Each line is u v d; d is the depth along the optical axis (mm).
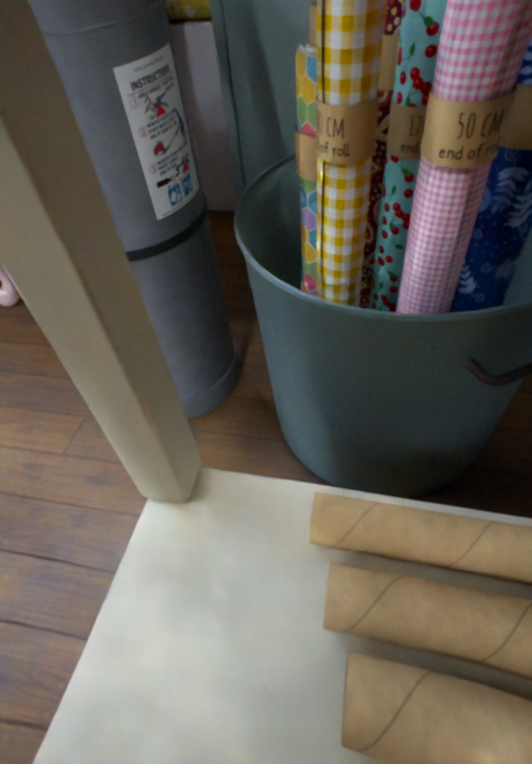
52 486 740
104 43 422
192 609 388
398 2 442
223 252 1159
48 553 665
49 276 257
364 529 379
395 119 436
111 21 418
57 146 225
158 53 466
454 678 311
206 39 1009
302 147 492
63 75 426
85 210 250
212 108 1108
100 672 364
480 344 418
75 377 326
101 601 614
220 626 378
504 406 567
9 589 637
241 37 638
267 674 353
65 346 302
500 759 277
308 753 321
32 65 207
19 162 208
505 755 278
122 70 441
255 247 596
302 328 463
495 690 306
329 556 407
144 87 463
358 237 460
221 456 747
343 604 339
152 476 420
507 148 411
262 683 349
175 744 331
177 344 683
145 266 579
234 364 821
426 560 373
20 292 272
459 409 500
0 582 644
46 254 245
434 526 373
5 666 576
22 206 225
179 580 405
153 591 401
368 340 425
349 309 398
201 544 425
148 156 500
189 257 610
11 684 563
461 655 325
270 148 738
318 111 387
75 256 246
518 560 355
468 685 304
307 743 324
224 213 1292
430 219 400
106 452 775
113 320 287
